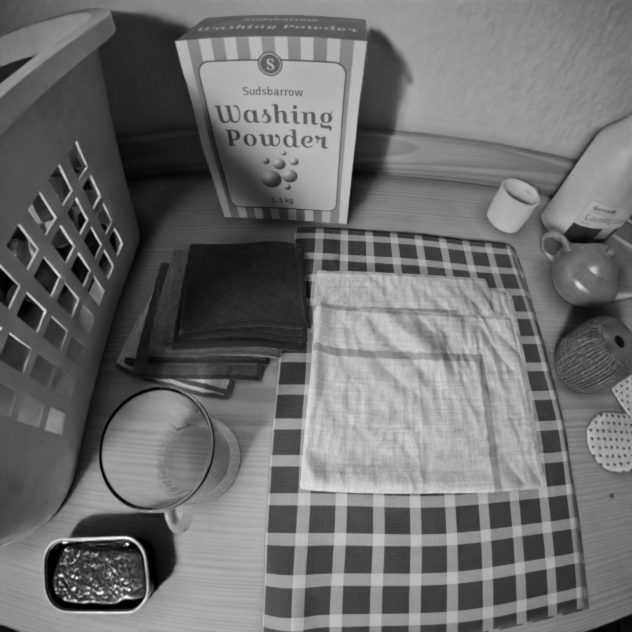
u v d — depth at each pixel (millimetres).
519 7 258
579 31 267
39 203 257
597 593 226
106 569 209
